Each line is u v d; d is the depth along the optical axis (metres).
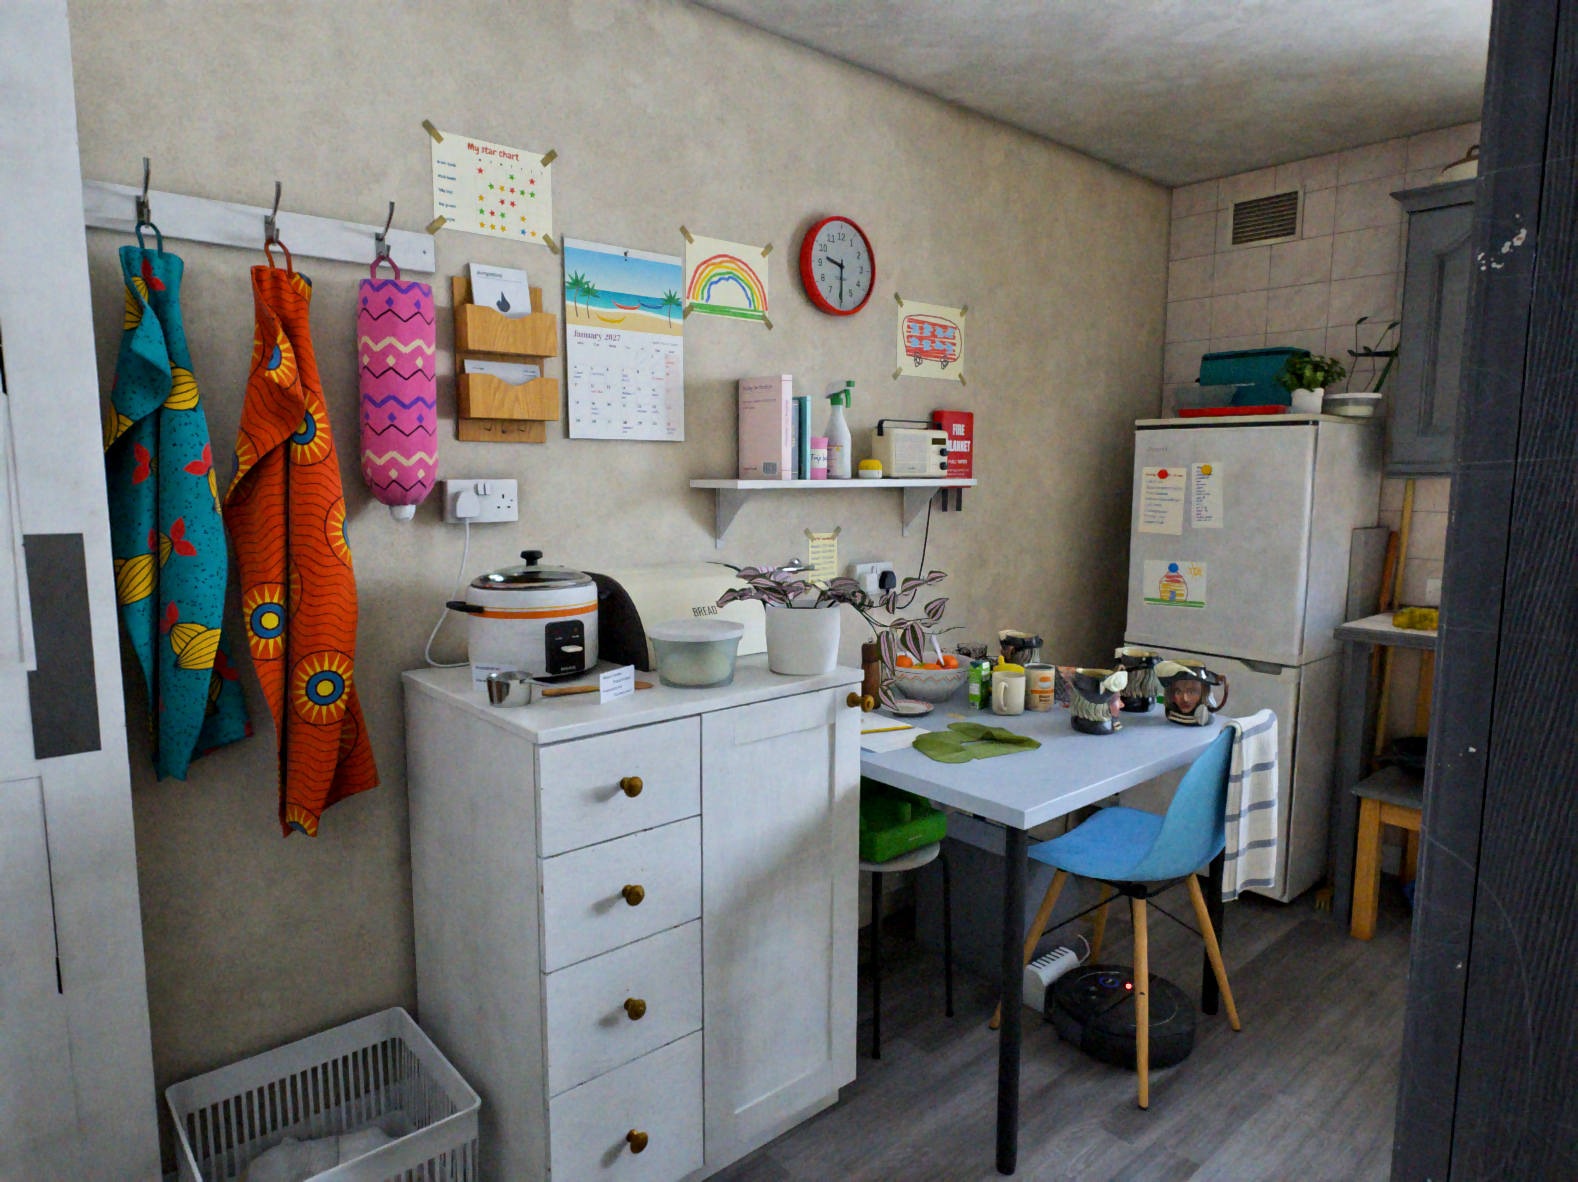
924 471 2.678
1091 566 3.534
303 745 1.677
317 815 1.687
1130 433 3.624
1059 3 2.206
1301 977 2.599
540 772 1.486
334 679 1.677
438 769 1.799
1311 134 3.060
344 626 1.690
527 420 2.030
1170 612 3.119
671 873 1.669
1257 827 2.046
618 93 2.111
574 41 2.033
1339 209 3.237
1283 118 2.922
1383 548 3.117
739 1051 1.824
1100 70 2.576
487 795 1.638
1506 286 0.317
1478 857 0.337
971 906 2.589
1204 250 3.586
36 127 1.351
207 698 1.641
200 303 1.638
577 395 2.104
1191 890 2.297
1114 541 3.621
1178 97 2.760
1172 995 2.342
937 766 1.981
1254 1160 1.909
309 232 1.722
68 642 1.429
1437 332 2.786
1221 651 3.002
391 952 1.959
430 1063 1.827
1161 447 3.099
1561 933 0.318
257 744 1.760
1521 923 0.326
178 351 1.540
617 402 2.170
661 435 2.254
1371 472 3.095
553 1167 1.568
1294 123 2.963
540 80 1.992
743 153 2.344
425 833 1.876
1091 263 3.352
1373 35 2.362
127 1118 1.537
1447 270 2.753
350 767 1.765
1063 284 3.256
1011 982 1.817
